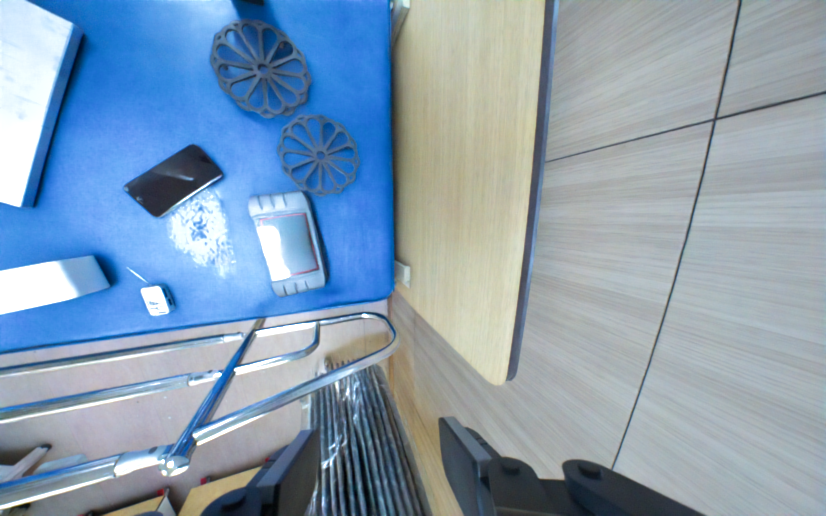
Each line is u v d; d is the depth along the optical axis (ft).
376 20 1.397
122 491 3.373
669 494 0.694
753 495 0.530
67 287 0.955
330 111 1.413
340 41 1.347
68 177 1.014
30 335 1.080
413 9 1.510
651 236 0.714
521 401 1.329
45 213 1.008
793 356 0.473
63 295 0.946
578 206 0.938
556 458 1.111
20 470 2.535
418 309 1.924
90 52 0.955
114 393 0.991
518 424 1.361
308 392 1.065
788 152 0.460
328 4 1.280
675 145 0.638
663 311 0.698
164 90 1.088
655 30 0.645
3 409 0.859
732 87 0.524
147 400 3.272
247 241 1.395
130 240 1.162
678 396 0.670
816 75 0.417
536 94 0.710
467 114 1.066
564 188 0.989
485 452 0.192
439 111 1.313
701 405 0.622
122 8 0.962
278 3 1.184
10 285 0.870
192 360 3.411
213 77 1.154
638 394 0.779
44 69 0.877
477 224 1.077
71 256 1.080
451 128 1.211
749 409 0.537
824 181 0.423
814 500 0.448
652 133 0.685
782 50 0.450
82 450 3.057
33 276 0.894
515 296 0.883
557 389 1.092
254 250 1.420
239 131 1.260
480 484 0.173
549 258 1.094
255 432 4.055
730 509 0.568
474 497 0.174
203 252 1.313
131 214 1.141
